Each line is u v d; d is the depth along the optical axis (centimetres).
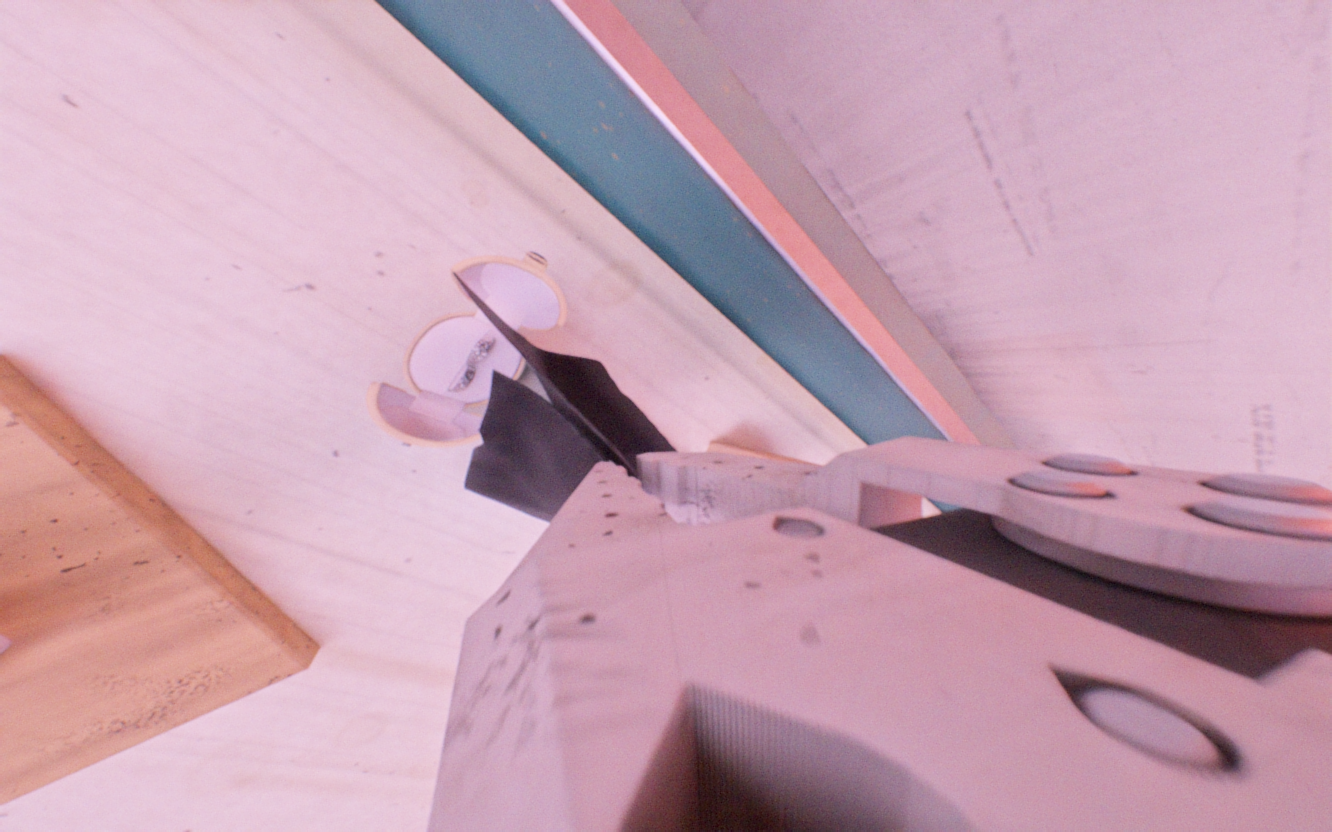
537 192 16.5
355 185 14.1
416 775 18.8
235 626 13.8
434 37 14.0
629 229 18.8
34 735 12.3
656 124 12.5
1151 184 73.2
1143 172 72.3
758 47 86.1
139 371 12.8
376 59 13.8
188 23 11.9
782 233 14.4
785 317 18.8
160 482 13.5
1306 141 59.7
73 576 12.0
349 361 15.0
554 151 16.4
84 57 11.3
